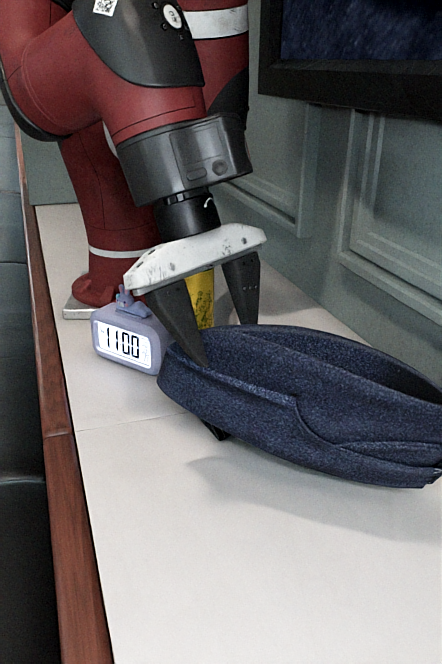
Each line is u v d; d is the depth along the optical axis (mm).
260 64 982
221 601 484
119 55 439
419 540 547
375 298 893
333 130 949
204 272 831
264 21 946
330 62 784
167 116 451
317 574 510
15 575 565
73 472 628
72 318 999
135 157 464
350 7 737
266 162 1226
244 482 619
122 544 539
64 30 467
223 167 464
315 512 579
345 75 737
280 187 1174
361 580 504
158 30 439
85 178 930
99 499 594
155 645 447
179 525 562
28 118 532
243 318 542
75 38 458
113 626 462
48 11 549
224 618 469
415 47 629
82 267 1249
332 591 494
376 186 852
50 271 1224
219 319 1006
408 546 540
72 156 905
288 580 504
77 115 512
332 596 489
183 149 458
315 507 586
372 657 440
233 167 465
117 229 974
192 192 481
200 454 662
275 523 565
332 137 955
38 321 985
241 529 557
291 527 560
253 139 1278
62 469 632
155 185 465
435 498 599
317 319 1009
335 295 1012
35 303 1057
